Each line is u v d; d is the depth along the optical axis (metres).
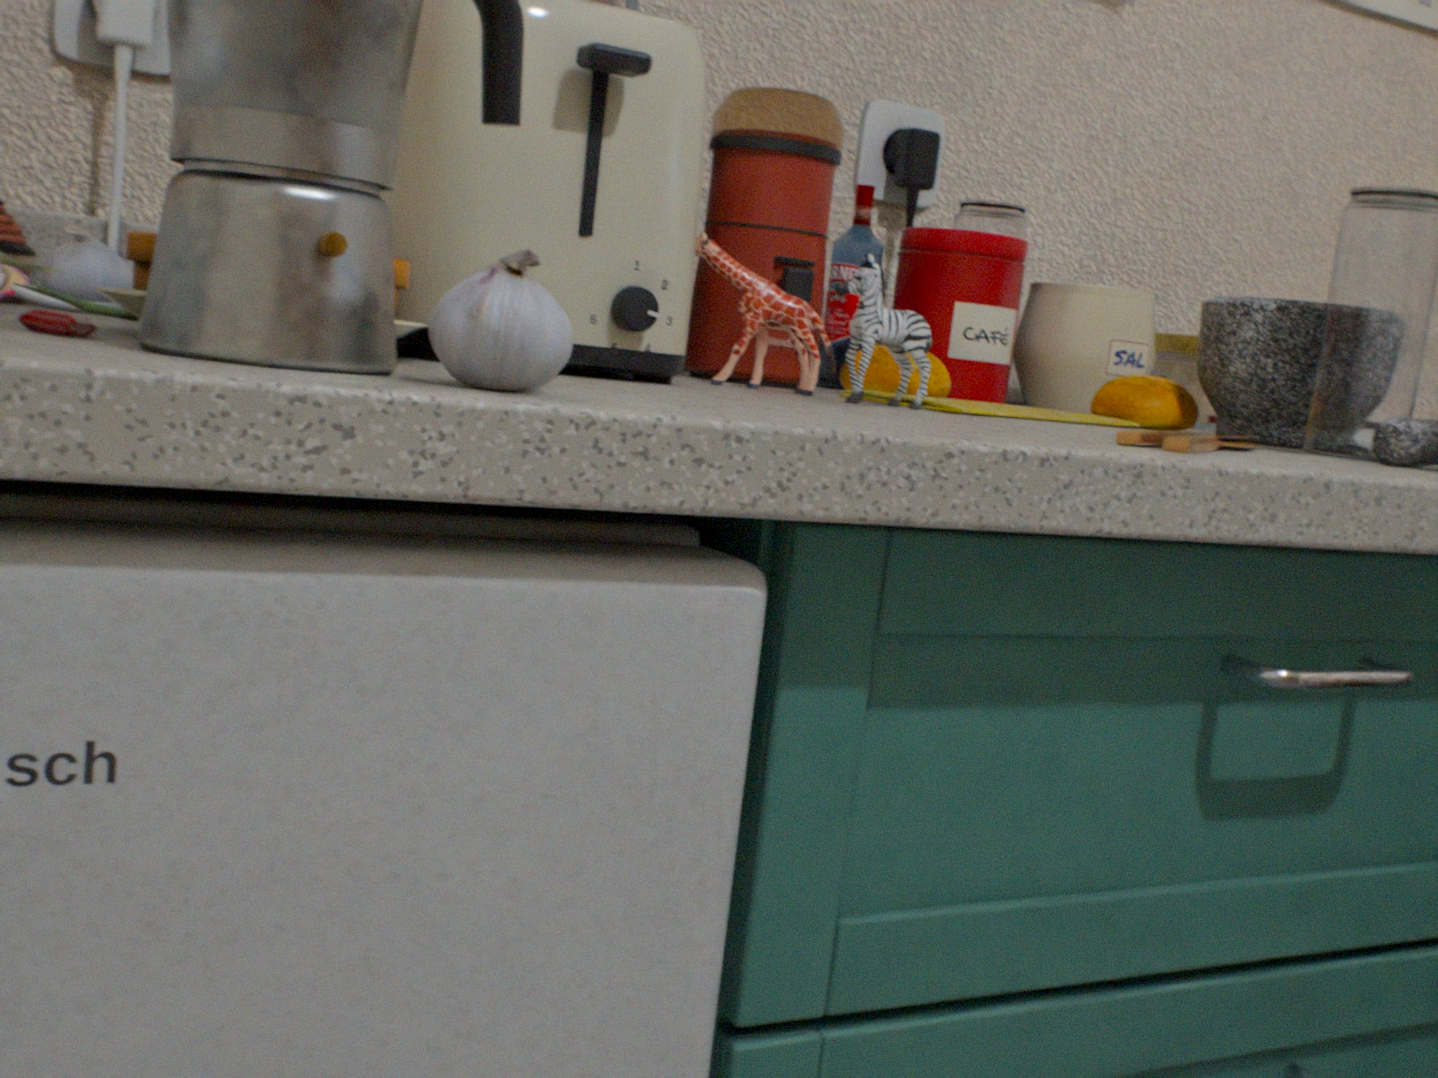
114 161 0.968
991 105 1.311
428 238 0.750
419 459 0.479
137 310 0.657
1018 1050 0.701
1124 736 0.705
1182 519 0.635
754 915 0.619
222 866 0.489
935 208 1.303
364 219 0.538
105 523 0.486
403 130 0.771
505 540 0.549
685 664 0.555
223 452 0.451
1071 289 1.148
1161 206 1.418
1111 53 1.360
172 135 0.534
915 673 0.643
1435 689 0.803
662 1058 0.581
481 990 0.540
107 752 0.465
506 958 0.542
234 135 0.515
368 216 0.539
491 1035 0.545
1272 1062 0.796
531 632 0.524
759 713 0.617
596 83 0.751
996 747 0.671
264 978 0.502
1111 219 1.393
